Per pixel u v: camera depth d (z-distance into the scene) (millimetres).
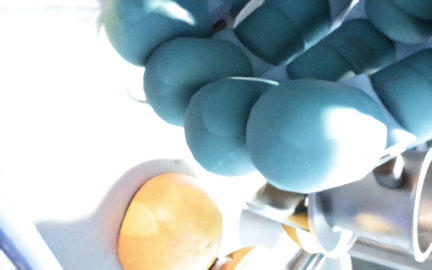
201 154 74
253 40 97
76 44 202
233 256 278
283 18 98
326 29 102
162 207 229
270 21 98
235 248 325
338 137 55
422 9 76
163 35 87
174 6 88
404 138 67
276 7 100
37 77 189
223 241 312
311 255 434
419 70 69
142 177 244
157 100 86
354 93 64
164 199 231
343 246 278
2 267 185
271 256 304
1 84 177
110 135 223
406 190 212
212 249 241
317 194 239
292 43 99
